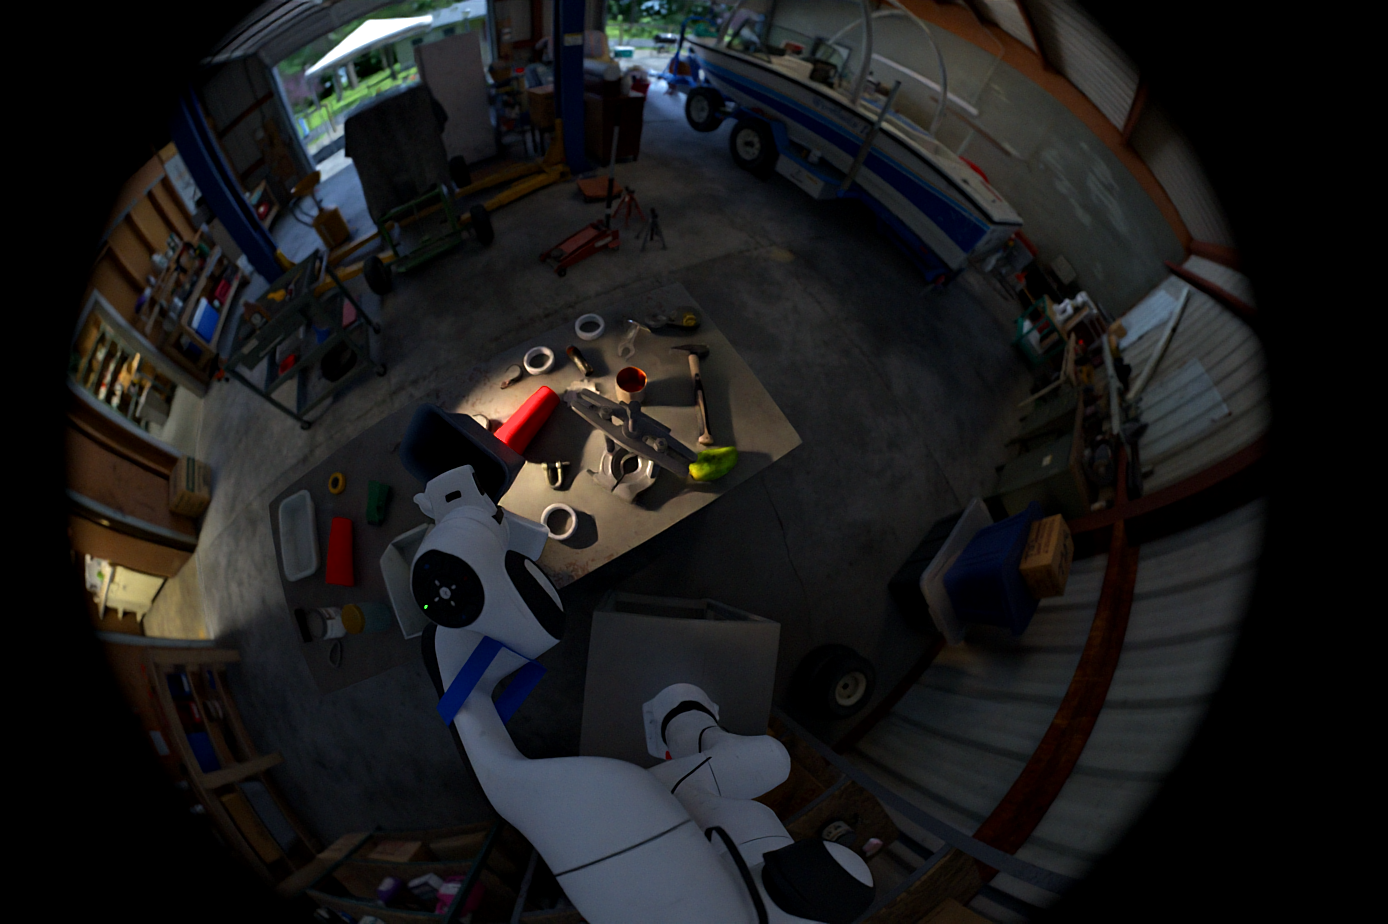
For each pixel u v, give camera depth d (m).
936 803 0.565
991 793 0.404
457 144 2.346
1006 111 1.740
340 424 1.565
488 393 0.878
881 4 1.655
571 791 0.138
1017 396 2.483
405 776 0.908
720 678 0.716
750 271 2.359
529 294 2.045
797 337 2.175
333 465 0.732
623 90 2.084
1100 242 1.651
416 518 0.733
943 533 1.580
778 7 3.031
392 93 1.110
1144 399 0.934
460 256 2.132
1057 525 0.841
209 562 0.925
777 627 0.775
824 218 2.891
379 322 1.852
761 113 2.430
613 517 0.808
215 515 1.076
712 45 2.180
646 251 2.304
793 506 1.754
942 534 1.580
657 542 1.610
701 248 2.389
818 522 1.738
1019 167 2.265
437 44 1.143
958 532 1.405
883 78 3.067
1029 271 3.189
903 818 0.588
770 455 0.915
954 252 1.895
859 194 2.445
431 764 0.992
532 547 0.444
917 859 0.347
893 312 2.479
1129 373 1.190
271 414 1.476
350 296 1.423
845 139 2.006
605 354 0.963
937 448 2.034
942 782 0.637
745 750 0.379
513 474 0.573
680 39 2.799
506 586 0.277
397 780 0.879
